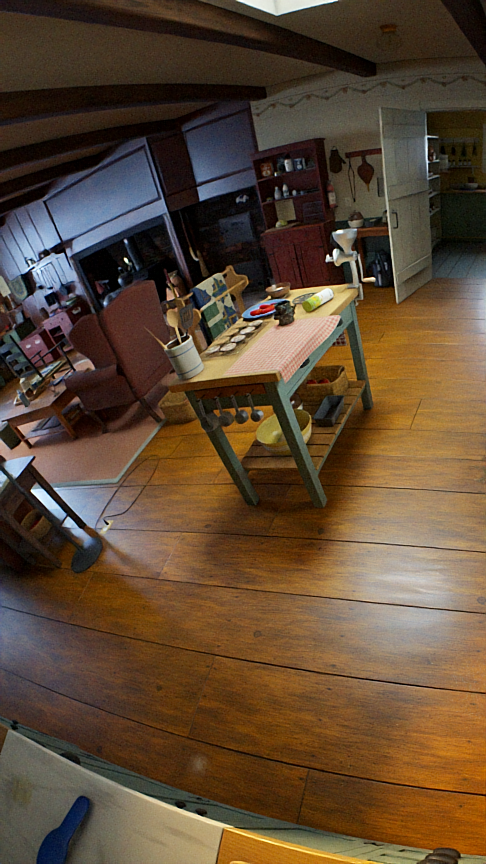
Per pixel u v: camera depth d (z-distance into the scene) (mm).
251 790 1363
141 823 525
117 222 2804
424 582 1872
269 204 3143
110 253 3464
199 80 1284
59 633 1650
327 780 1409
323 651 1682
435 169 4216
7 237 2324
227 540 1990
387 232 3402
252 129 2352
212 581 1853
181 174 2586
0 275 2756
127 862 484
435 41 1484
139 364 2269
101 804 528
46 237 2597
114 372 2109
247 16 685
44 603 1746
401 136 2334
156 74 934
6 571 1865
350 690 1598
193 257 3545
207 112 2036
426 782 1425
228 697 1552
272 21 804
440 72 2036
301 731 1500
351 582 1865
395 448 2365
